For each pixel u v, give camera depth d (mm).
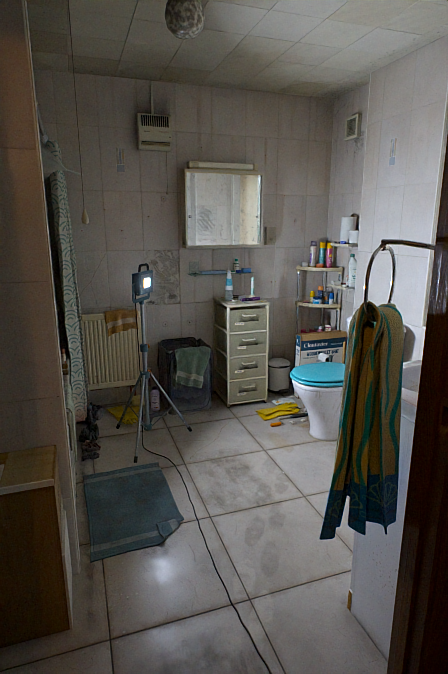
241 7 2045
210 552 1925
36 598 1497
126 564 1866
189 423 3187
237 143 3383
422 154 2572
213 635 1543
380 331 999
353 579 1603
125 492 2357
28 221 1458
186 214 3238
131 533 2045
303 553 1927
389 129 2815
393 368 1083
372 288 3104
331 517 1096
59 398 1626
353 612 1616
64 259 2790
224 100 3279
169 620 1601
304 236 3747
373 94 2932
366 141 3038
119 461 2677
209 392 3395
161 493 2348
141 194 3244
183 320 3571
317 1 1992
